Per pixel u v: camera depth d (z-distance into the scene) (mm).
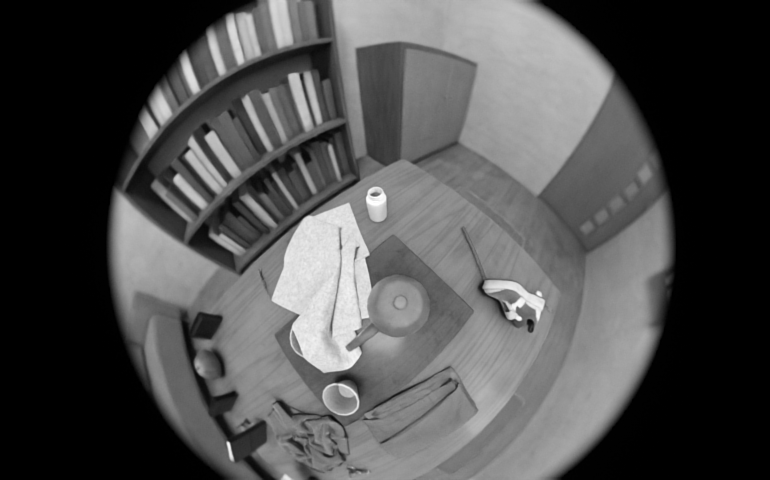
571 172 622
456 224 401
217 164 332
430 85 564
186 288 484
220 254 545
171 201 190
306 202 829
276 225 747
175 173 181
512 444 232
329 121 575
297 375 234
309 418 179
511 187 1021
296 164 645
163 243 259
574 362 345
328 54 295
